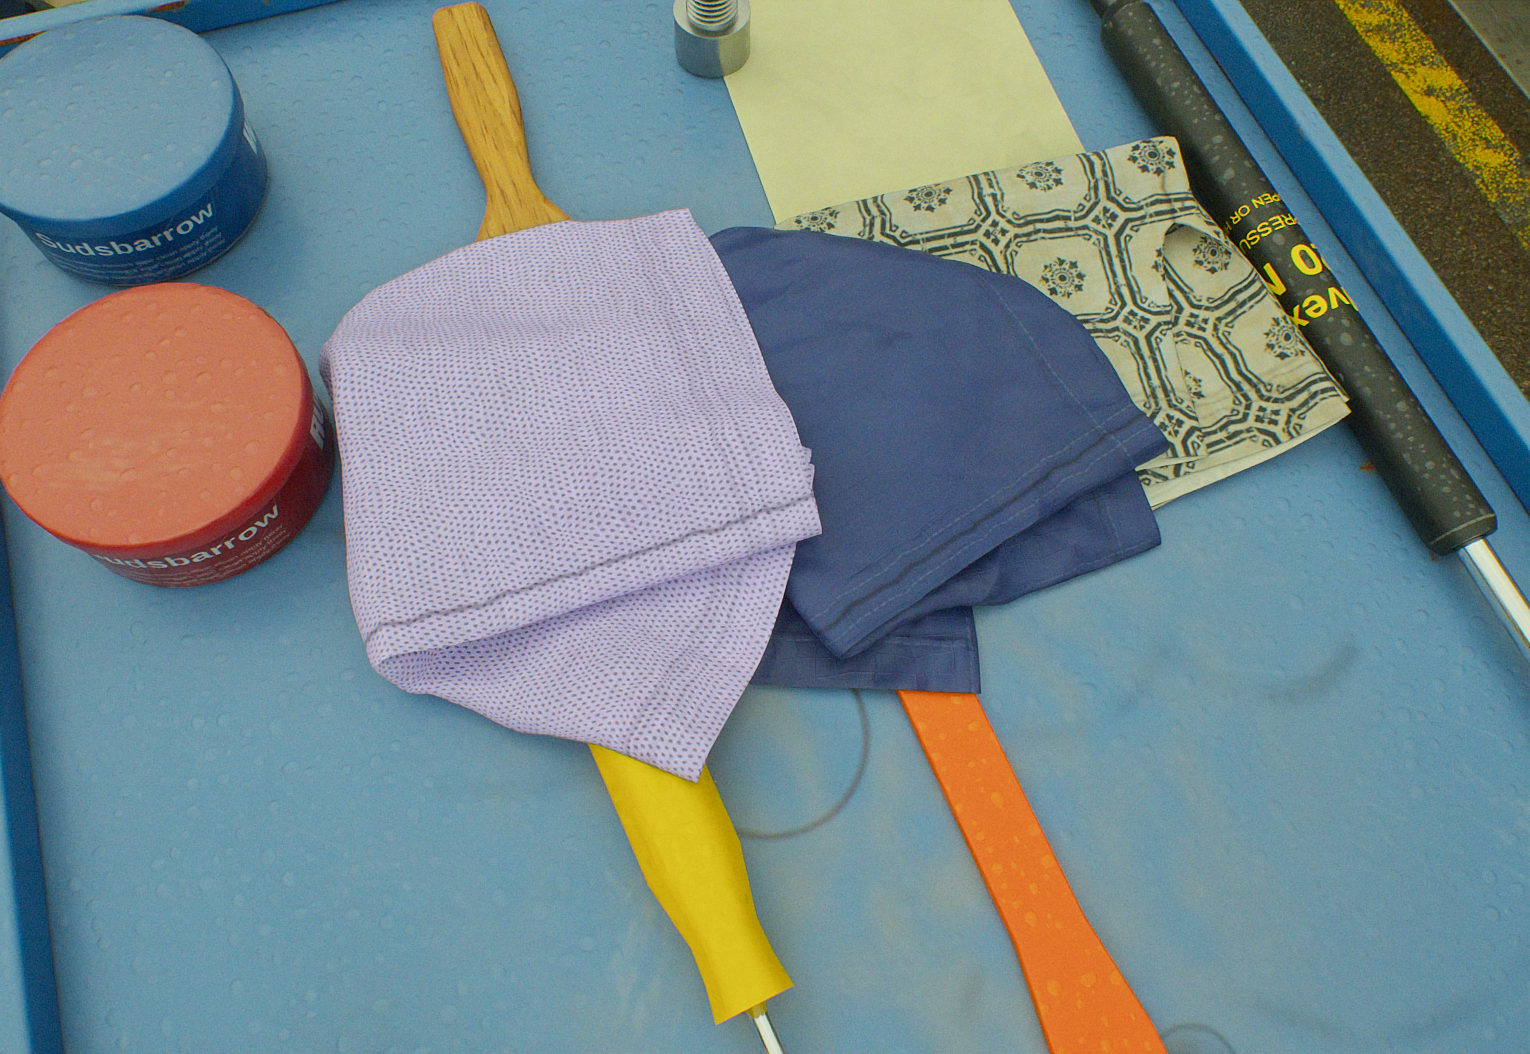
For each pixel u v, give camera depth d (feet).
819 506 1.192
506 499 1.116
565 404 1.163
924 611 1.147
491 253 1.303
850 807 1.114
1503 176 5.114
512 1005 1.033
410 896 1.069
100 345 1.137
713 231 1.390
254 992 1.032
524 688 1.098
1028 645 1.186
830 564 1.159
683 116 1.462
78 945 1.044
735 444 1.136
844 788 1.121
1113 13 1.479
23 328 1.307
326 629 1.172
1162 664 1.182
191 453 1.092
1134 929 1.075
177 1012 1.023
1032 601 1.206
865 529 1.175
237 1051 1.012
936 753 1.123
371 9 1.522
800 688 1.161
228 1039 1.016
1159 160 1.370
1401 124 5.224
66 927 1.049
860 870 1.090
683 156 1.436
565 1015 1.031
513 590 1.111
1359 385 1.258
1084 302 1.326
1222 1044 1.037
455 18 1.460
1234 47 1.478
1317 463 1.283
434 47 1.498
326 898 1.066
